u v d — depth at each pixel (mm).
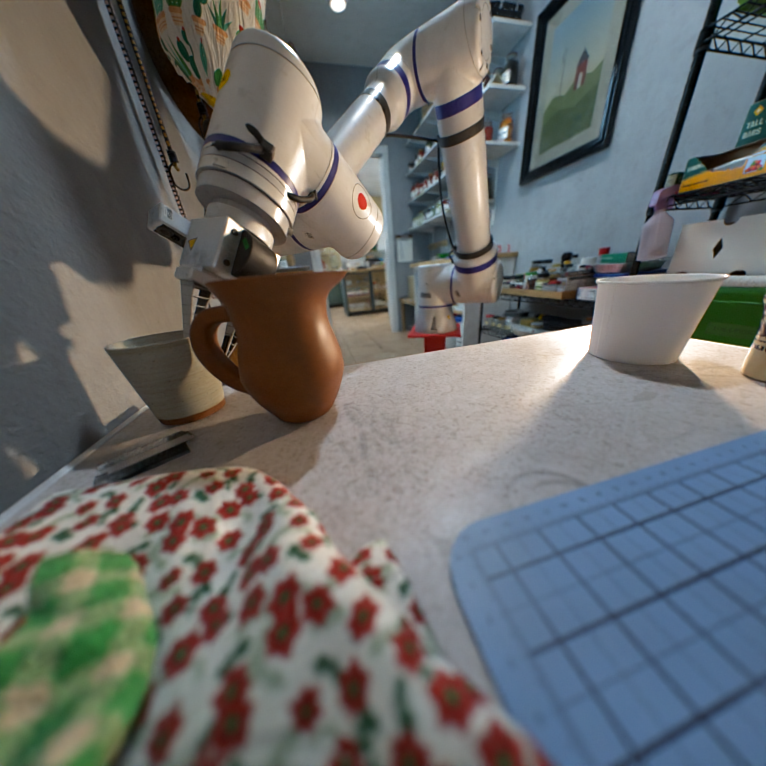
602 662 87
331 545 115
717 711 76
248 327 200
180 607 105
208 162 243
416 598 111
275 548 111
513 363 358
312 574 98
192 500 148
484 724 66
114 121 415
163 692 82
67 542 129
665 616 97
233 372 254
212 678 80
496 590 109
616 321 317
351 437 226
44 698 72
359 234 393
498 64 1771
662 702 78
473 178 715
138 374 237
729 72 917
